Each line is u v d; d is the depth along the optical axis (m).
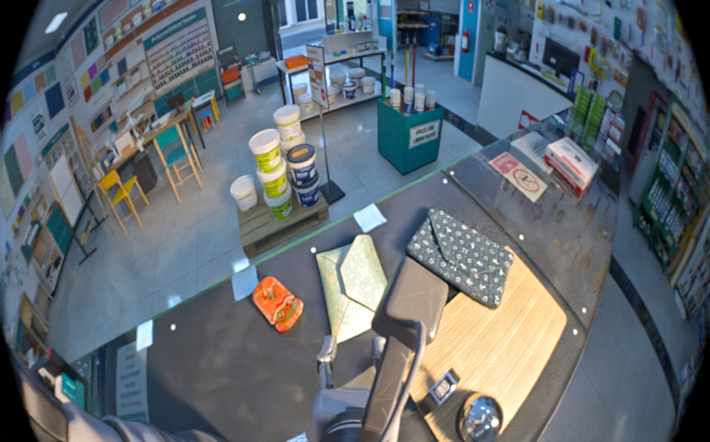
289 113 1.793
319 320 0.438
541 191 0.635
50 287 1.197
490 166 0.725
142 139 2.109
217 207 2.316
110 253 1.947
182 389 0.329
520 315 0.385
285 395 0.348
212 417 0.306
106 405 0.236
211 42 4.336
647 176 1.473
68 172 1.509
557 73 1.773
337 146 2.879
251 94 4.798
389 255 0.526
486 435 0.236
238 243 1.975
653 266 1.157
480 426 0.244
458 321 0.400
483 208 0.600
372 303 0.425
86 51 1.921
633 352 0.786
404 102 2.313
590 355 1.008
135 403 0.276
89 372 0.265
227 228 2.103
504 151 0.789
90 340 1.139
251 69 4.536
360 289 0.442
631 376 0.673
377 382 0.090
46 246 1.321
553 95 1.763
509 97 2.343
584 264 0.439
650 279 1.086
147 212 2.405
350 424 0.104
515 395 0.293
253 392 0.347
